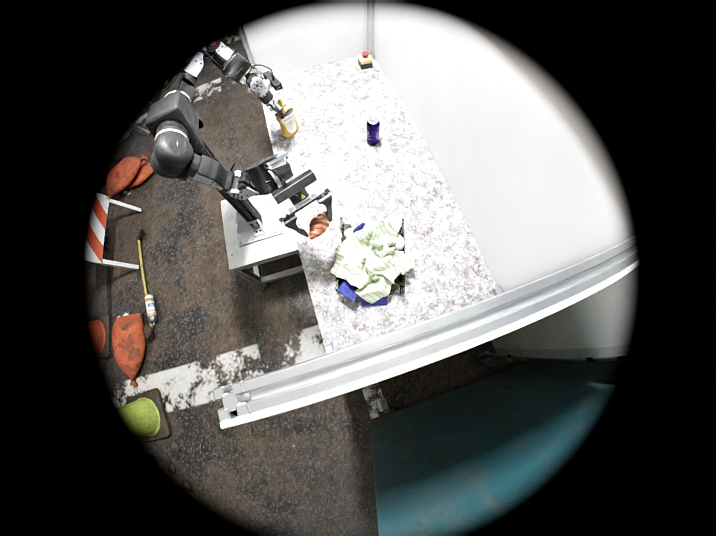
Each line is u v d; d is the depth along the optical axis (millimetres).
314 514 1319
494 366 1457
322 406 1500
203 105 2228
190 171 636
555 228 583
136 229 1858
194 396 1515
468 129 787
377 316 908
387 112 1172
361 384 202
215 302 1684
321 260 969
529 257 711
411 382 1531
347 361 213
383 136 1129
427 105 977
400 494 610
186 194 1932
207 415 1483
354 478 1382
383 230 868
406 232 996
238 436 1450
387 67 1193
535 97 492
